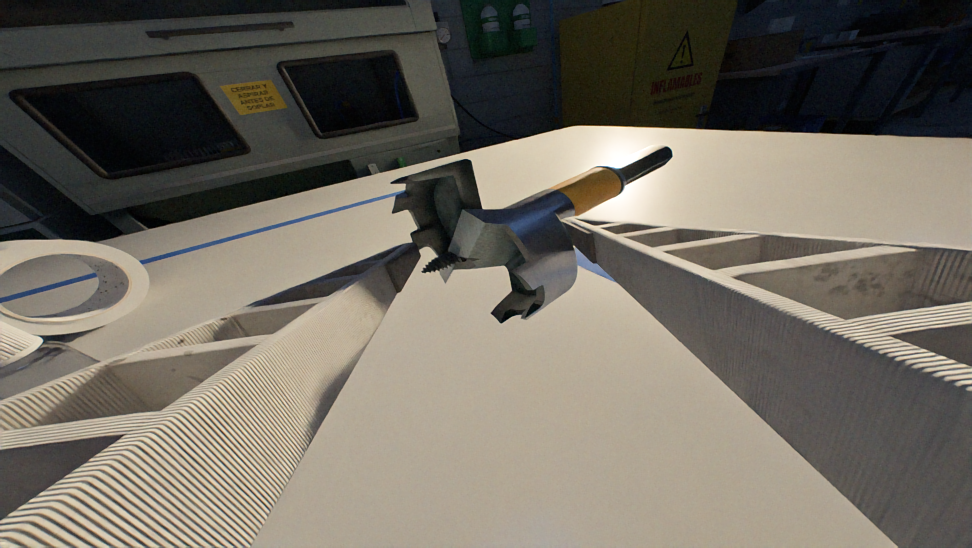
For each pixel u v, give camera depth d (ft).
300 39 2.272
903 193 1.059
